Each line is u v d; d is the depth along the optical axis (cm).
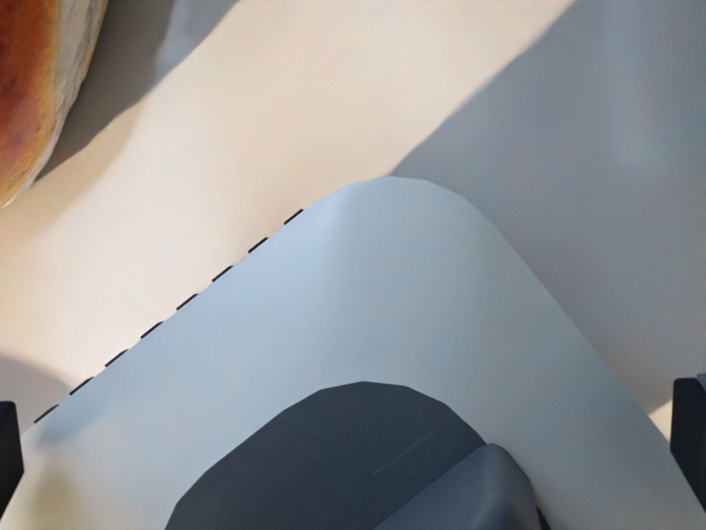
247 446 10.1
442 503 9.1
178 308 10.9
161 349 10.7
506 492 8.5
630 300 18.7
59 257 18.9
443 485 9.6
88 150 18.9
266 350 10.3
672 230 18.6
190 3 18.8
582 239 18.7
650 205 18.6
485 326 10.3
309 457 10.0
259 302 10.4
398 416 10.0
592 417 10.4
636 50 18.6
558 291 18.7
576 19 18.6
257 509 10.1
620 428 10.5
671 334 18.7
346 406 10.0
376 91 18.7
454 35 18.6
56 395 19.0
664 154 18.6
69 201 18.9
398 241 10.4
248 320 10.4
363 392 10.0
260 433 10.0
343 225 10.5
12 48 15.0
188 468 10.1
